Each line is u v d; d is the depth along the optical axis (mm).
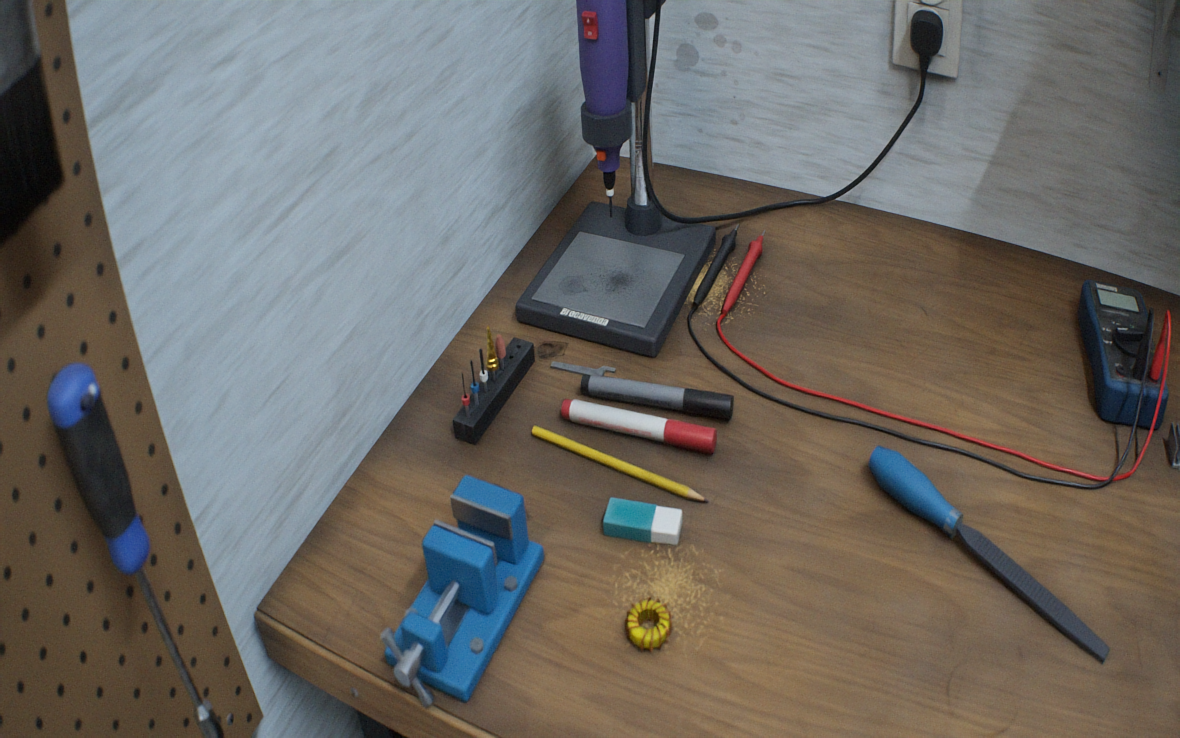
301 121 638
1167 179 818
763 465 733
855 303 878
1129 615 588
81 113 424
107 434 435
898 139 955
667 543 680
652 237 944
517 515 643
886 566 650
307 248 670
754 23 968
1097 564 626
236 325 609
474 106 862
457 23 809
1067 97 841
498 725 581
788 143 1016
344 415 748
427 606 637
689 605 641
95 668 486
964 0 851
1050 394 766
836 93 963
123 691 512
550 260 926
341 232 707
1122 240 876
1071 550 640
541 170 1016
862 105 956
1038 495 683
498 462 755
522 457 757
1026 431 736
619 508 694
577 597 652
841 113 971
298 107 632
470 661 602
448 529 629
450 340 892
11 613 414
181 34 510
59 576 452
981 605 616
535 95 973
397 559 686
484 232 921
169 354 550
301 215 657
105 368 475
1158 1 735
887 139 960
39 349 422
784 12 947
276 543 685
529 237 1015
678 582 656
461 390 822
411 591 664
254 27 572
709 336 855
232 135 573
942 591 629
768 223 988
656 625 616
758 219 995
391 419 816
